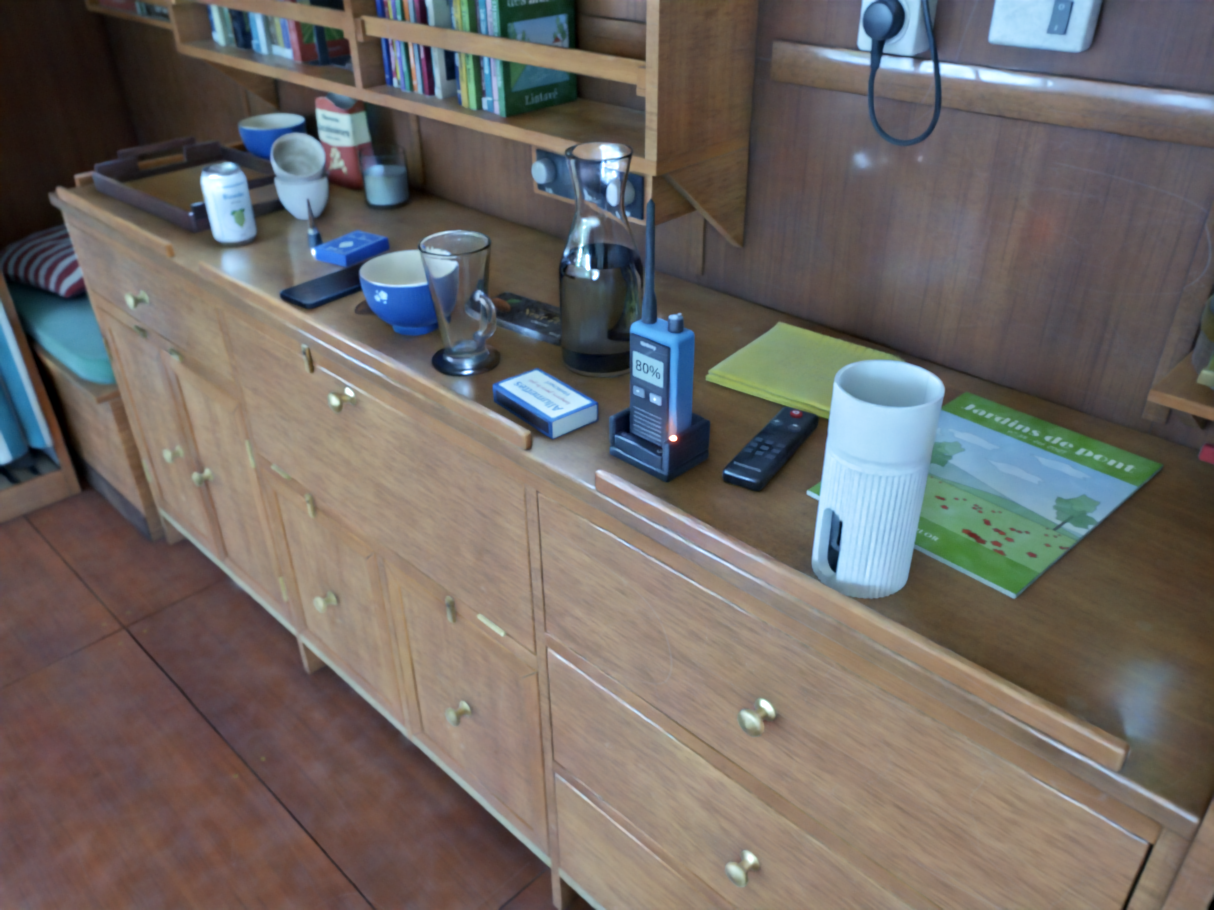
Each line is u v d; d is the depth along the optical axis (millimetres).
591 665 1097
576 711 1162
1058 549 843
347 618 1602
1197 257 917
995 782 738
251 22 1730
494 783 1435
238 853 1527
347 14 1425
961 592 804
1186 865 635
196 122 2322
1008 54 969
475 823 1566
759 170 1232
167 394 1798
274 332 1352
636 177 1159
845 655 799
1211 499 911
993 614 781
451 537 1216
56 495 2360
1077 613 780
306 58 1659
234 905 1453
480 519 1146
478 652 1300
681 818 1086
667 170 1133
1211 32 847
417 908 1443
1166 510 898
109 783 1647
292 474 1514
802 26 1114
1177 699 702
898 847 846
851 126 1119
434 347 1215
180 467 1935
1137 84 899
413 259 1285
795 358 1149
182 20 1825
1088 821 691
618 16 1297
